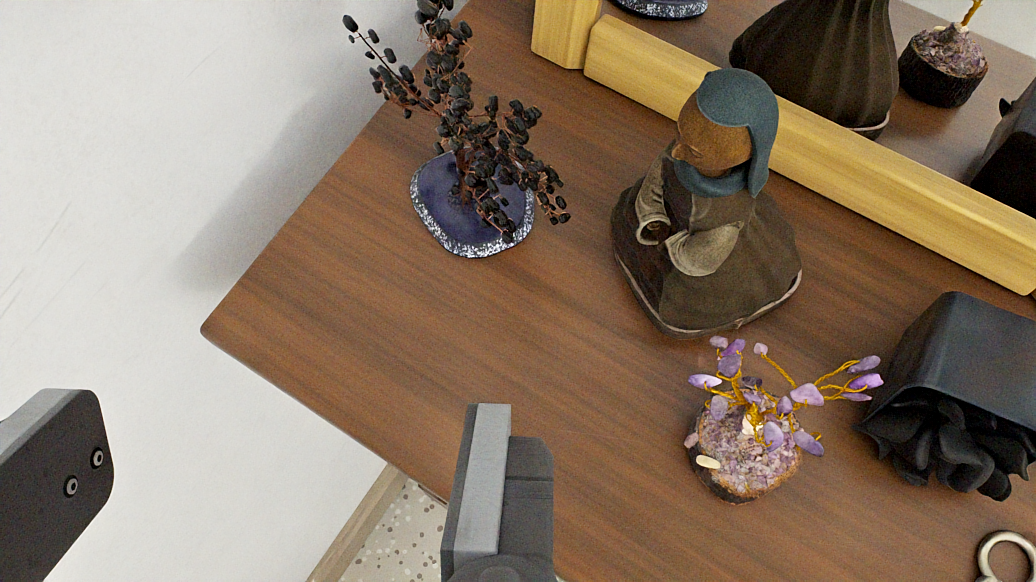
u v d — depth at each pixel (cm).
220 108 45.7
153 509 62.6
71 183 39.1
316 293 43.7
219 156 47.7
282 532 91.0
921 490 38.7
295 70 49.8
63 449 12.4
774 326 42.0
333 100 55.2
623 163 45.9
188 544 71.3
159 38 39.3
